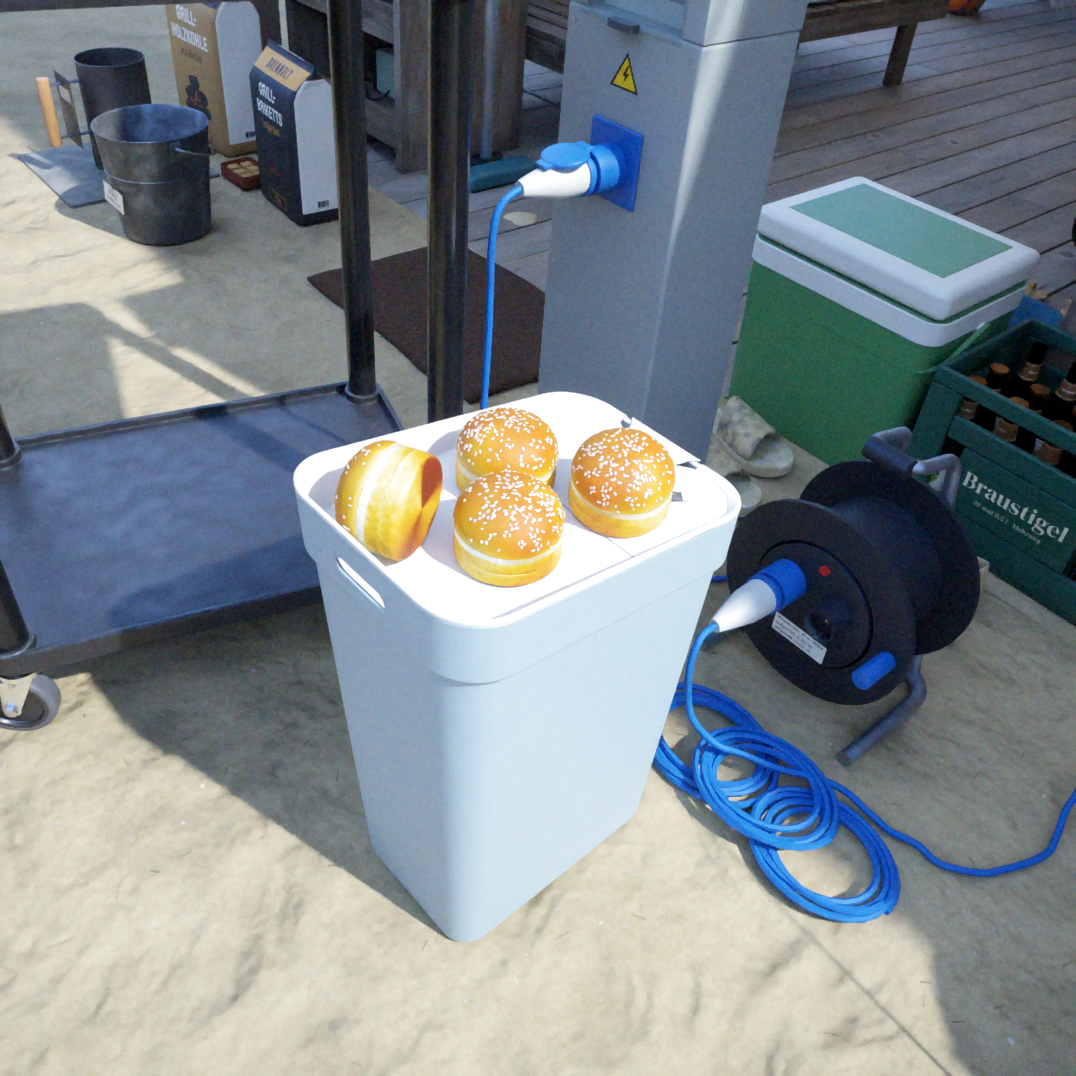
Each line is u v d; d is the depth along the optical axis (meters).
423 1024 1.025
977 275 1.561
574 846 1.132
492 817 0.915
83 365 1.915
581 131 1.239
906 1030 1.056
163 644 1.393
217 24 2.519
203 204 2.316
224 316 2.089
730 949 1.113
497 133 2.865
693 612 0.970
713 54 1.065
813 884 1.185
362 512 0.767
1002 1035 1.058
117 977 1.036
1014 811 1.280
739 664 1.444
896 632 1.194
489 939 1.101
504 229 2.503
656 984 1.078
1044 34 4.627
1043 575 1.552
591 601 0.786
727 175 1.194
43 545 1.315
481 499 0.788
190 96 2.744
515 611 0.789
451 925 1.064
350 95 1.305
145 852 1.147
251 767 1.247
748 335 1.849
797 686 1.370
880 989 1.089
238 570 1.305
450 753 0.830
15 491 1.393
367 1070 0.986
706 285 1.289
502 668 0.747
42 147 2.719
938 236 1.663
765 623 1.371
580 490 0.846
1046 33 4.647
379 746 0.955
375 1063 0.992
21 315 2.039
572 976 1.077
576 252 1.334
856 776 1.307
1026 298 2.085
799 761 1.269
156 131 2.346
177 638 1.403
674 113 1.114
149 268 2.228
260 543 1.348
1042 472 1.488
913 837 1.240
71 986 1.026
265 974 1.051
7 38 3.470
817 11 3.174
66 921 1.077
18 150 2.693
